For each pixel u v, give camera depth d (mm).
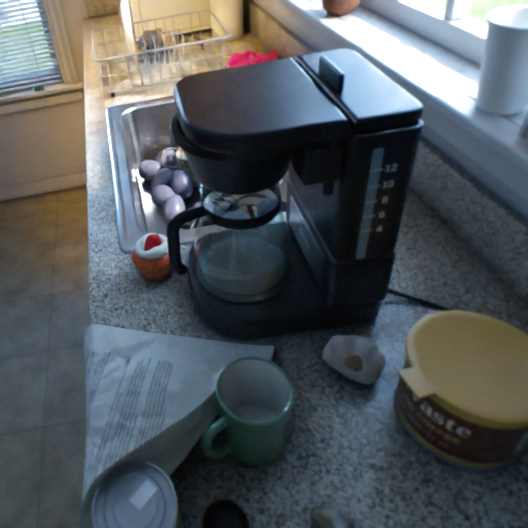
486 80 655
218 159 525
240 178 550
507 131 629
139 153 1413
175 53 1652
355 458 532
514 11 645
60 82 2393
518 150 594
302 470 531
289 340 667
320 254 634
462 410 454
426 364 497
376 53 891
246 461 538
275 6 1435
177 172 1244
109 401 625
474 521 470
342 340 592
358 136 487
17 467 1496
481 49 778
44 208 2616
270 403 578
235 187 564
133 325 729
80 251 2281
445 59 828
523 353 491
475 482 497
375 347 581
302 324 658
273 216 617
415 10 926
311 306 654
